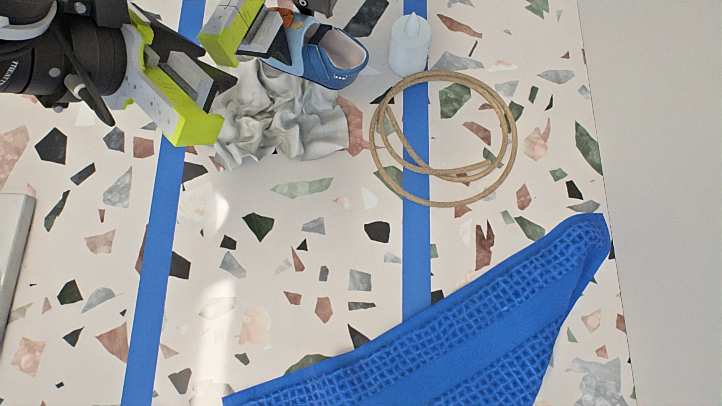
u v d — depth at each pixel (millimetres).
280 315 482
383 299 487
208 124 312
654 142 434
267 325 479
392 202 519
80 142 542
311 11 484
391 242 505
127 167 532
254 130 508
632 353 464
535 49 579
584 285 487
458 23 591
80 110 554
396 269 496
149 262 499
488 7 599
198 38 375
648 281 440
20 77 271
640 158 456
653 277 432
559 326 467
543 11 597
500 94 560
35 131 546
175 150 538
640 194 455
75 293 489
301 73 492
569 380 462
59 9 283
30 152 538
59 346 473
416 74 556
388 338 465
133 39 309
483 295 477
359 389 430
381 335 468
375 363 452
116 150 539
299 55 472
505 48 580
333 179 527
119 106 333
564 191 523
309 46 457
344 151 538
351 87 563
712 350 358
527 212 515
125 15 309
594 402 456
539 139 542
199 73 334
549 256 487
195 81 331
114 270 496
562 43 582
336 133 543
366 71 570
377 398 431
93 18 301
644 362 444
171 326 479
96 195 522
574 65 572
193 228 510
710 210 362
